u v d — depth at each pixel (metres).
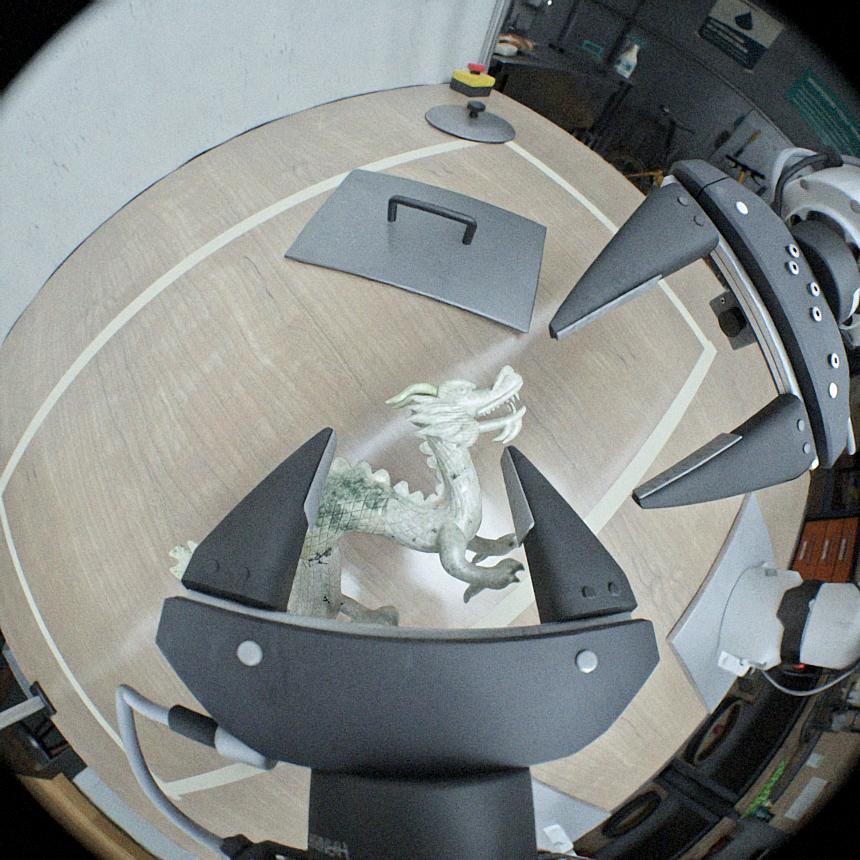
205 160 0.319
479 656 0.060
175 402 0.248
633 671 0.056
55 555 0.178
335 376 0.278
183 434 0.244
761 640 0.199
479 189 0.362
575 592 0.081
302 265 0.297
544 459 0.292
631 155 1.290
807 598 0.161
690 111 0.898
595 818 0.179
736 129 0.731
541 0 0.448
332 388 0.276
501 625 0.253
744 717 0.748
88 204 0.217
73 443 0.213
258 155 0.331
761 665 0.204
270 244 0.298
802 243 0.051
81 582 0.183
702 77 0.603
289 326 0.281
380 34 0.273
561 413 0.304
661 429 0.323
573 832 0.170
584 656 0.060
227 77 0.218
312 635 0.059
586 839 0.550
